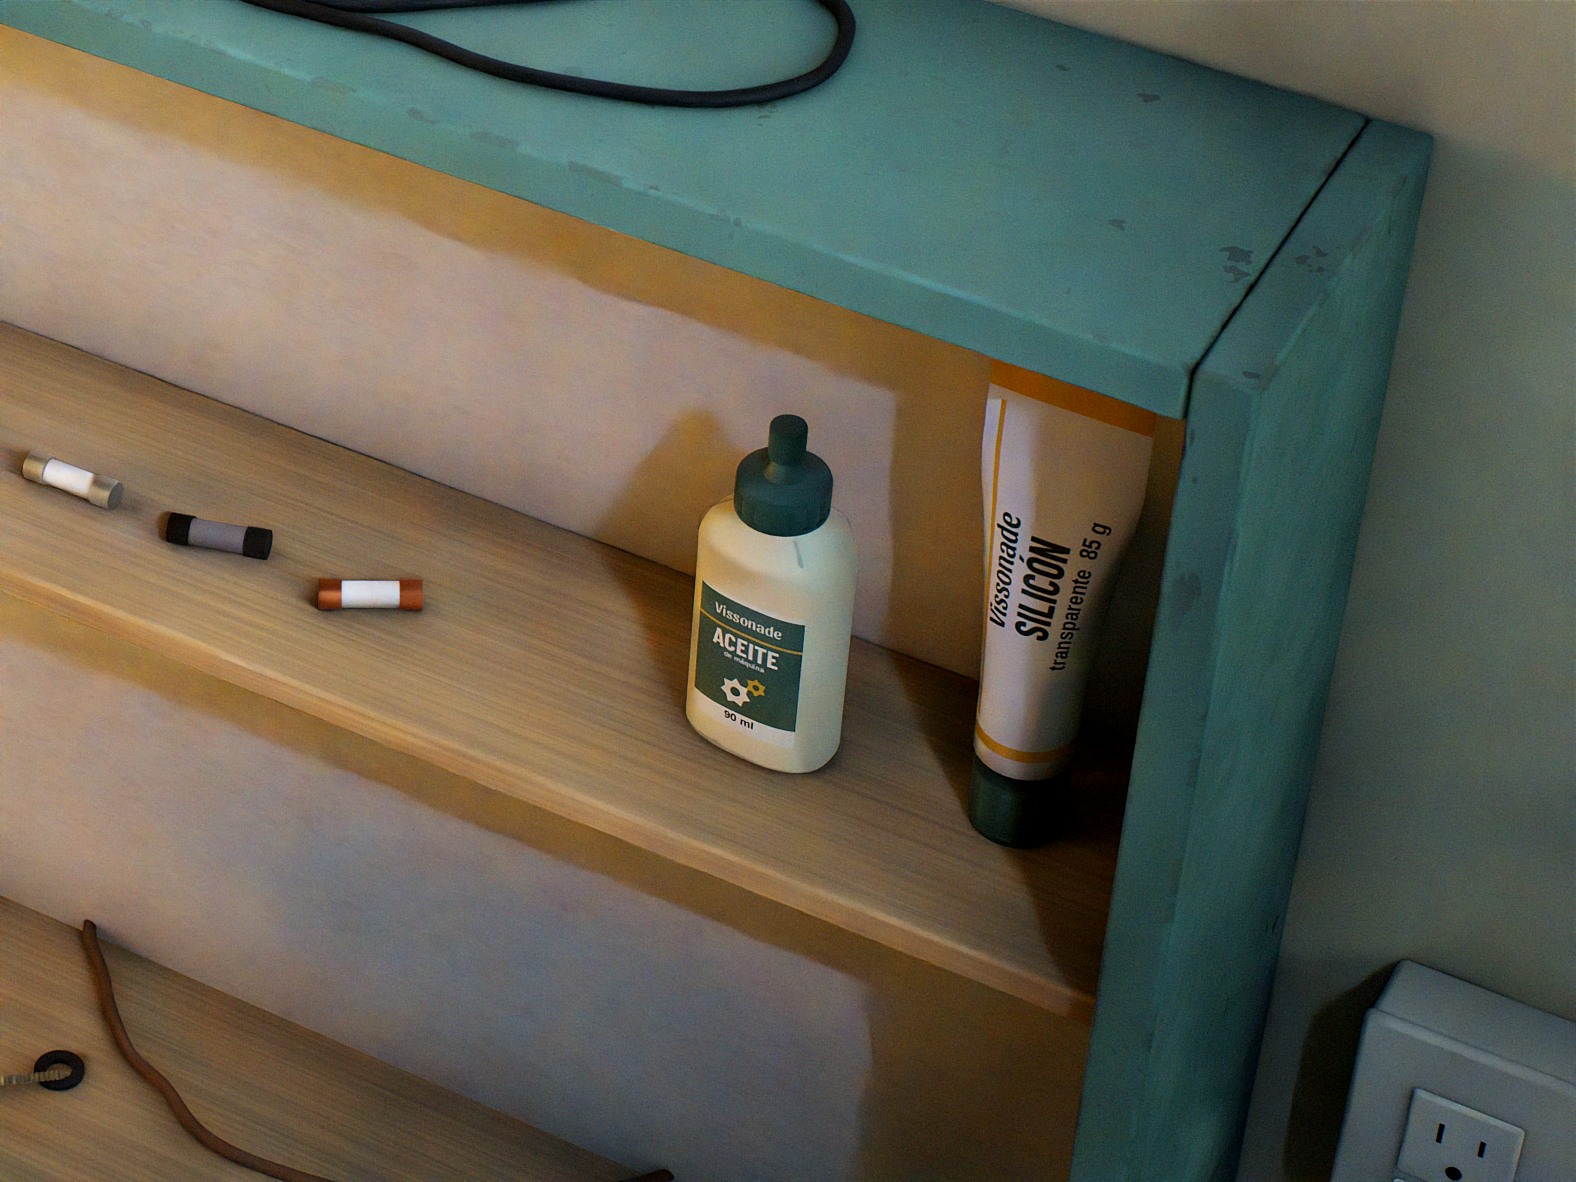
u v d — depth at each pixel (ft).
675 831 4.463
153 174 4.871
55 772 5.520
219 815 5.396
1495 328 4.100
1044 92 4.076
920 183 3.973
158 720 5.361
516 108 4.075
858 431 4.530
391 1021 5.431
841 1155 5.127
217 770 5.353
